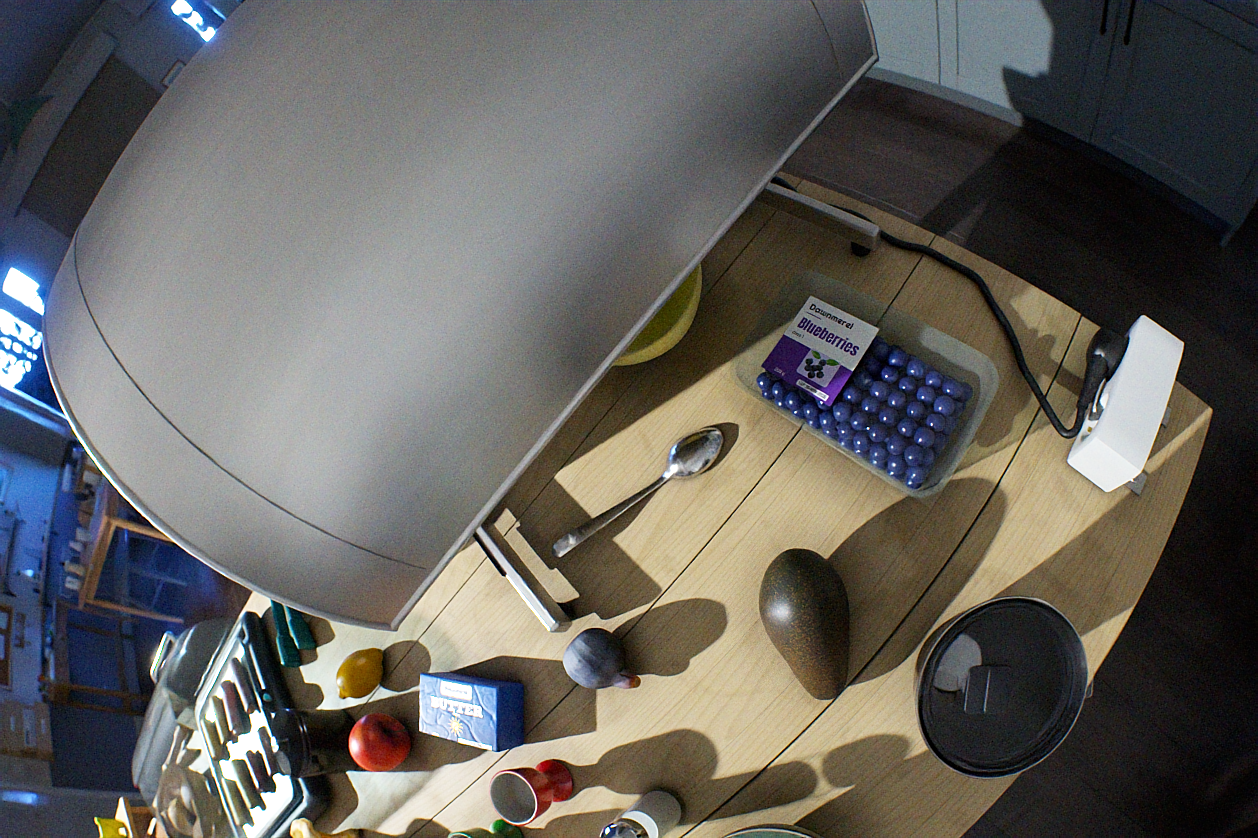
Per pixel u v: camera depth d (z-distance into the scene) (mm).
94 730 1708
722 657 359
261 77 132
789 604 292
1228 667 464
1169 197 852
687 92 178
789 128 215
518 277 176
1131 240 910
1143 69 631
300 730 400
